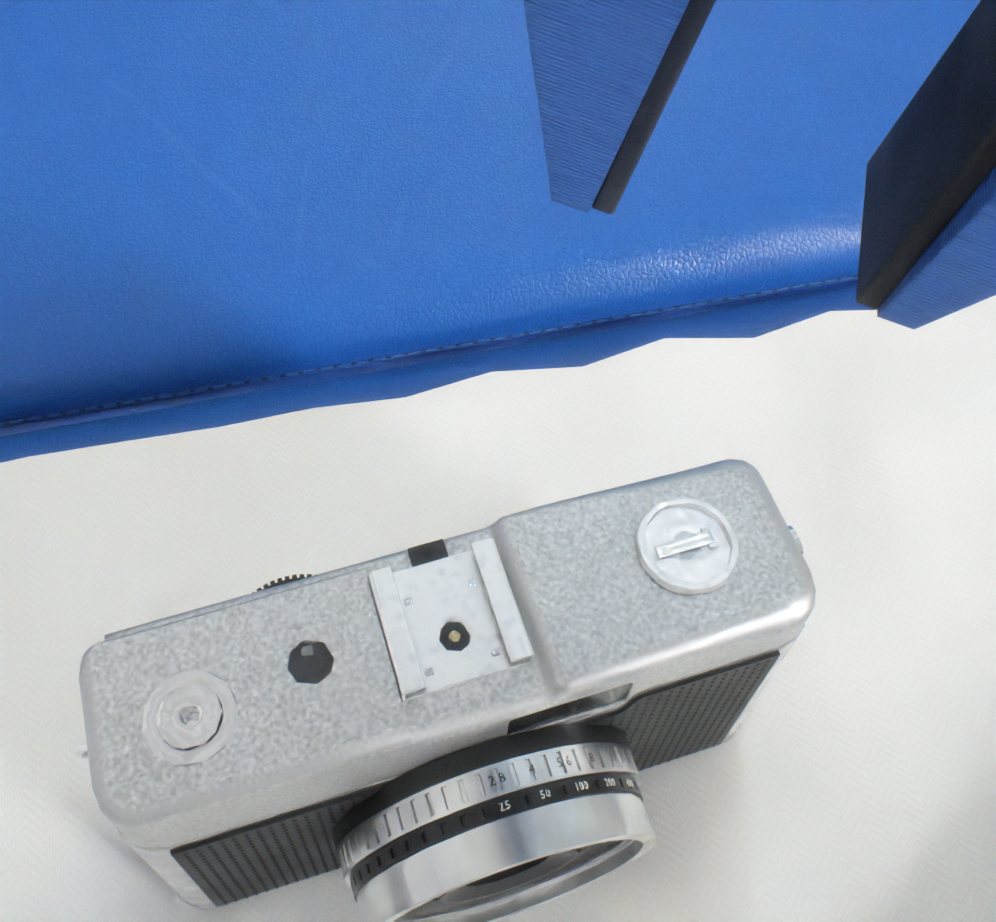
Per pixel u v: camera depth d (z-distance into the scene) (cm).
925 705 22.9
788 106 29.6
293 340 27.5
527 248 28.1
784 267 29.0
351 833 18.0
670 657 17.2
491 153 28.8
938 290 9.2
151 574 24.6
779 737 22.5
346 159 28.5
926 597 24.2
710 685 18.5
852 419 26.7
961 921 20.6
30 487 25.8
